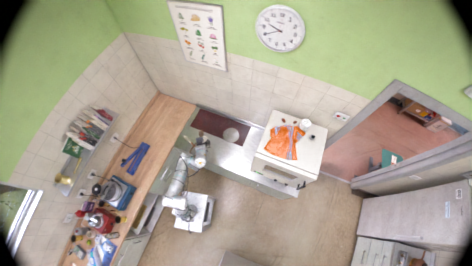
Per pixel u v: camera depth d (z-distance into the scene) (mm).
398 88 874
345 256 2211
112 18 1277
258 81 1414
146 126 2165
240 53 1220
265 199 2611
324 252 2259
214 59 1370
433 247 1239
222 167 1936
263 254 2285
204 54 1359
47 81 977
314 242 2327
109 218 1550
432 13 484
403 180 1739
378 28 675
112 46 1412
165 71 1833
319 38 876
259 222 2473
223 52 1263
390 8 572
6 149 802
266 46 1038
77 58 1142
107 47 1367
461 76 597
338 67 982
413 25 572
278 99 1514
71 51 1070
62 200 1374
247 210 2548
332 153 2896
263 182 1862
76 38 1063
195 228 1825
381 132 3053
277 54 1100
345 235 2341
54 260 1335
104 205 1652
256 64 1256
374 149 2909
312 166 1320
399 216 1647
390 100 3381
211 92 1859
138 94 2006
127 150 2030
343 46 850
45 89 982
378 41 728
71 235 1533
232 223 2473
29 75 836
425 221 1275
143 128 2154
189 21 1105
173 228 2440
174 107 2277
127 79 1755
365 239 2049
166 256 2269
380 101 1023
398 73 808
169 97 2349
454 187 1088
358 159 2839
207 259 2263
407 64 737
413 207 1497
